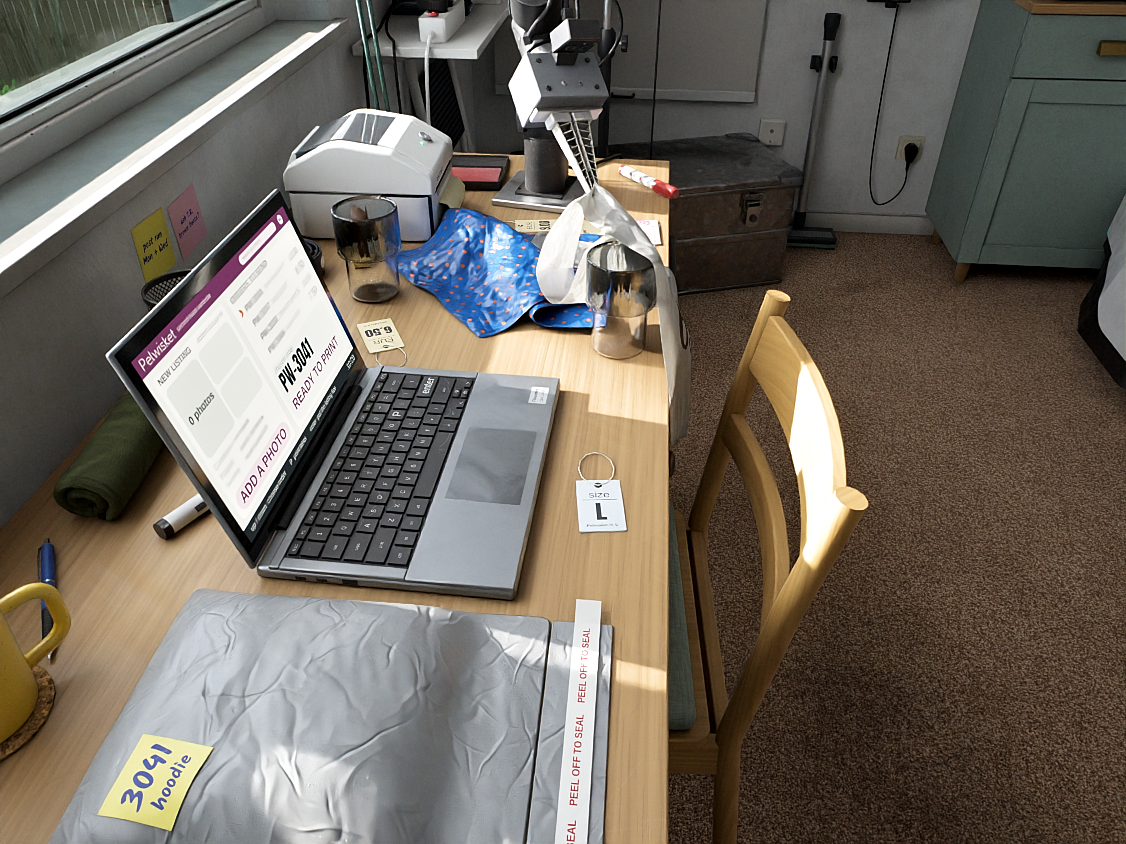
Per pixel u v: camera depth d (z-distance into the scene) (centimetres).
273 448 77.2
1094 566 176.4
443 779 57.0
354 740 55.4
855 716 147.9
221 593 68.5
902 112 283.1
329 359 89.2
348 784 53.3
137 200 103.1
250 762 54.0
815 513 79.9
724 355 240.9
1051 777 139.0
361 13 137.9
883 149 290.6
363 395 91.8
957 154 271.7
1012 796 136.4
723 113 289.1
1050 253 262.1
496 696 62.9
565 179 141.7
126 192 96.1
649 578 72.9
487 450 84.3
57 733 61.0
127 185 96.2
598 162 151.4
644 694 63.7
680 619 103.3
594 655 66.0
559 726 61.2
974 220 258.6
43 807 56.6
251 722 56.2
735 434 109.3
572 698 62.9
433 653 62.6
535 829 55.2
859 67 276.5
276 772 53.4
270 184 139.3
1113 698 151.0
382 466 82.5
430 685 60.7
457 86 245.9
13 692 59.4
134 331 63.4
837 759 141.4
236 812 51.9
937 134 286.0
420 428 87.4
